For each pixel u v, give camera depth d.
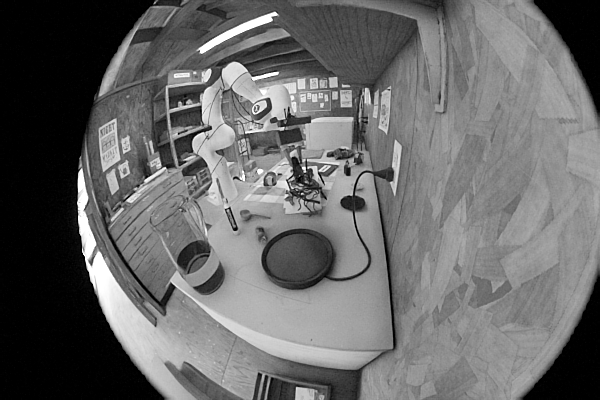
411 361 0.141
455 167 0.133
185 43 1.186
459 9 0.058
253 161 2.785
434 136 0.176
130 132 0.576
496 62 0.053
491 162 0.082
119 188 0.514
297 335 0.231
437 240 0.162
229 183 0.790
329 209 0.588
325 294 0.315
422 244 0.203
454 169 0.135
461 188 0.123
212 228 0.466
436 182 0.174
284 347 0.345
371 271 0.368
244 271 0.344
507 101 0.056
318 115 4.321
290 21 0.149
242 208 0.580
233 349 0.647
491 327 0.053
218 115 0.639
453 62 0.105
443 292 0.128
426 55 0.122
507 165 0.067
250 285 0.314
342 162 1.011
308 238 0.440
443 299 0.124
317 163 0.967
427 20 0.099
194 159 1.445
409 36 0.192
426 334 0.134
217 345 0.623
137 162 0.778
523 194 0.053
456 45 0.090
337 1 0.099
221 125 0.650
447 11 0.076
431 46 0.116
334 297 0.310
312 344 0.219
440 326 0.113
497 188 0.077
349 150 1.203
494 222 0.078
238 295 0.284
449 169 0.144
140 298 0.476
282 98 0.552
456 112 0.122
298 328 0.244
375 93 0.818
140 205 0.610
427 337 0.129
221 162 0.713
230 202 0.789
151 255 0.673
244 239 0.441
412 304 0.199
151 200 0.742
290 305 0.286
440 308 0.125
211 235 0.436
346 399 0.467
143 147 0.795
